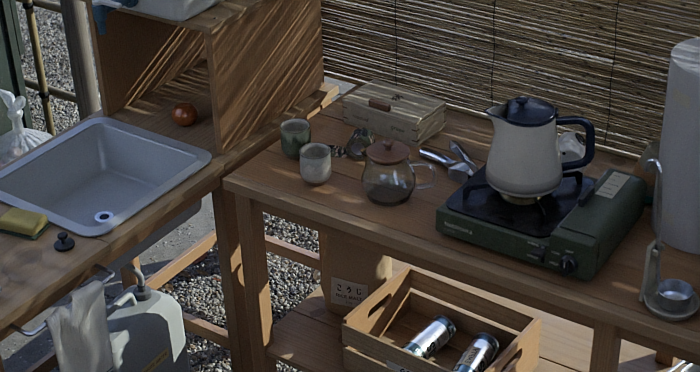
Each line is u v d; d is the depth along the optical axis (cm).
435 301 276.4
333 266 277.0
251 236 255.1
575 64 245.8
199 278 339.9
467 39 259.3
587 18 238.7
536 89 254.8
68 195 269.7
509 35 252.3
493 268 214.8
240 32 253.5
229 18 246.2
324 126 266.6
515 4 247.8
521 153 213.7
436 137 260.1
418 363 248.0
